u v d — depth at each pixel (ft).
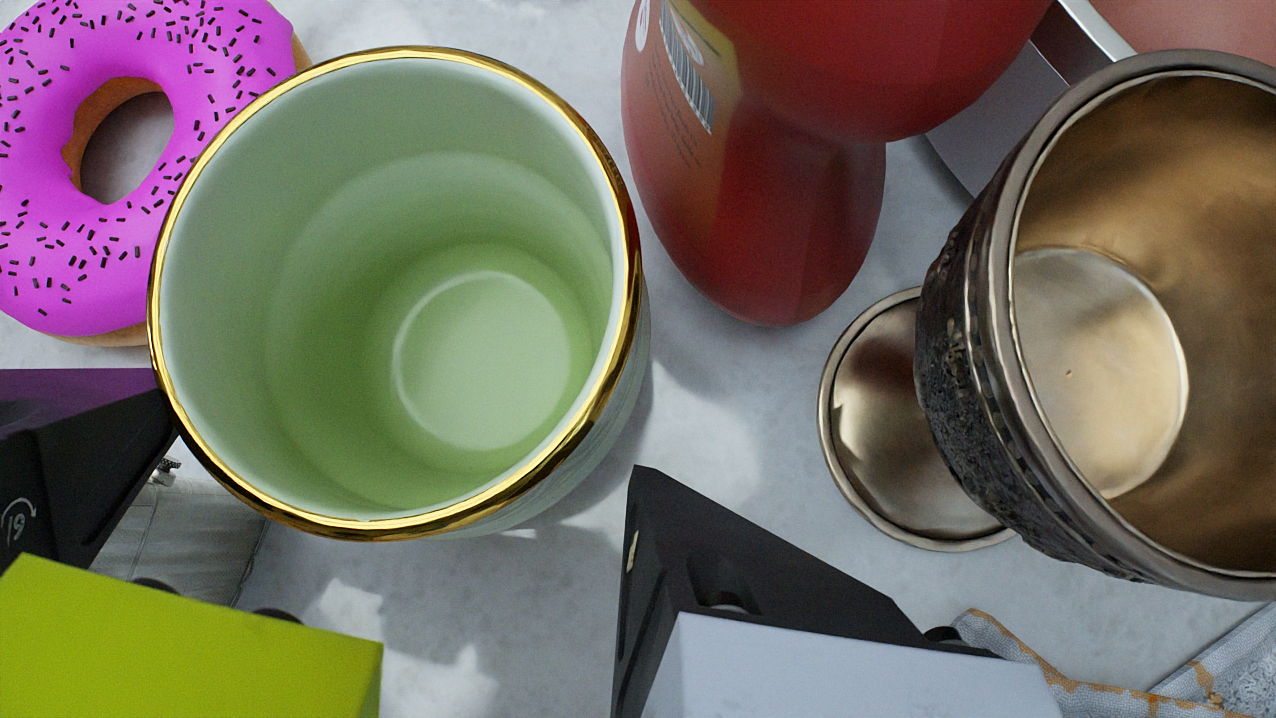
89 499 0.346
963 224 0.350
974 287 0.301
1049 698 0.268
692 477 0.630
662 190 0.525
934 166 0.678
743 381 0.644
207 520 0.532
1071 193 0.414
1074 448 0.428
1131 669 0.598
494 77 0.417
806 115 0.286
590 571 0.617
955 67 0.250
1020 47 0.264
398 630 0.609
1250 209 0.368
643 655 0.329
